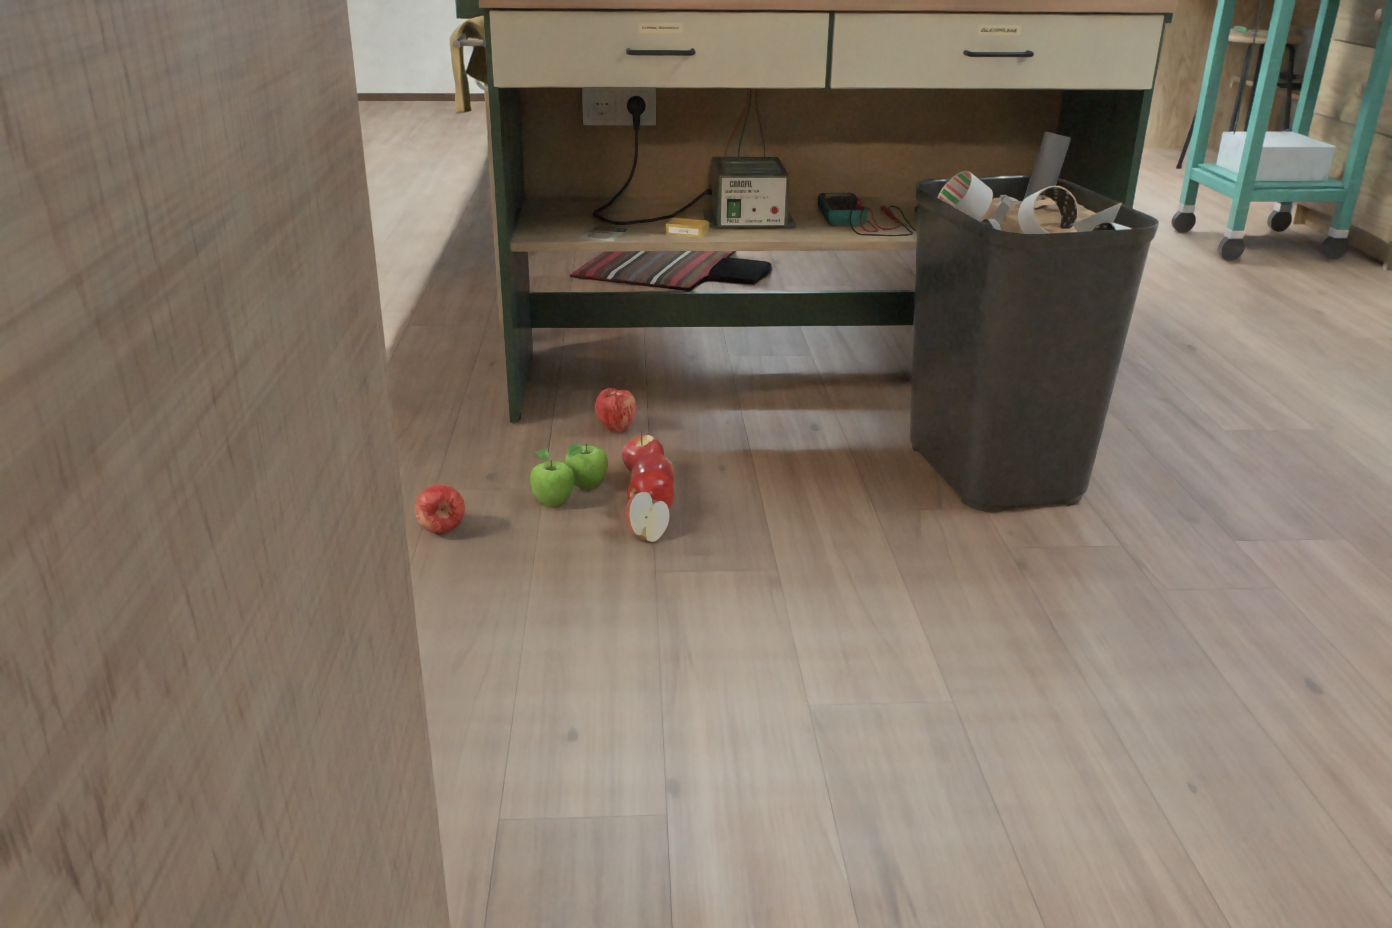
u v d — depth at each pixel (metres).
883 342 2.769
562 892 1.233
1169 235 3.686
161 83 0.251
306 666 0.356
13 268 0.189
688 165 2.511
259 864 0.309
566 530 1.934
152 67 0.246
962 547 1.898
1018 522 1.976
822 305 2.638
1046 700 1.538
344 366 0.408
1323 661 1.624
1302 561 1.870
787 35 2.007
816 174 2.535
